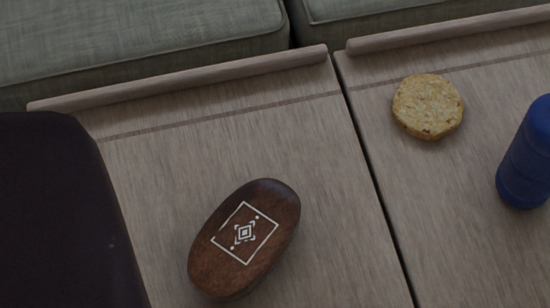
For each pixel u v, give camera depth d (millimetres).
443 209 788
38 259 144
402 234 775
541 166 710
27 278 142
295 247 768
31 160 153
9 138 155
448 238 774
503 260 765
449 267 761
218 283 713
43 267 143
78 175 152
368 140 820
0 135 155
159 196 788
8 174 151
